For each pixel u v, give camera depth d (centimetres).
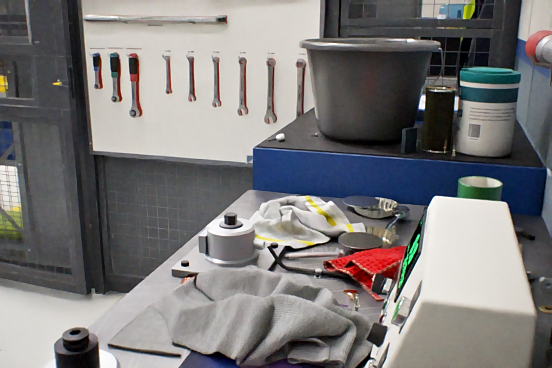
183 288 88.0
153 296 88.5
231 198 252.9
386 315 71.8
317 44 137.6
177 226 279.1
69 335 57.0
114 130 254.6
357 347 73.2
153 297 88.2
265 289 81.9
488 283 55.0
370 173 135.7
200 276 88.6
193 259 98.3
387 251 95.6
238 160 242.0
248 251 96.8
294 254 101.8
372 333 64.6
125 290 281.5
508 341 50.7
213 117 240.1
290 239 110.3
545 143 130.1
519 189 127.4
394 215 118.8
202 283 87.4
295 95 228.2
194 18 229.0
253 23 225.4
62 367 56.4
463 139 133.9
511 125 131.3
